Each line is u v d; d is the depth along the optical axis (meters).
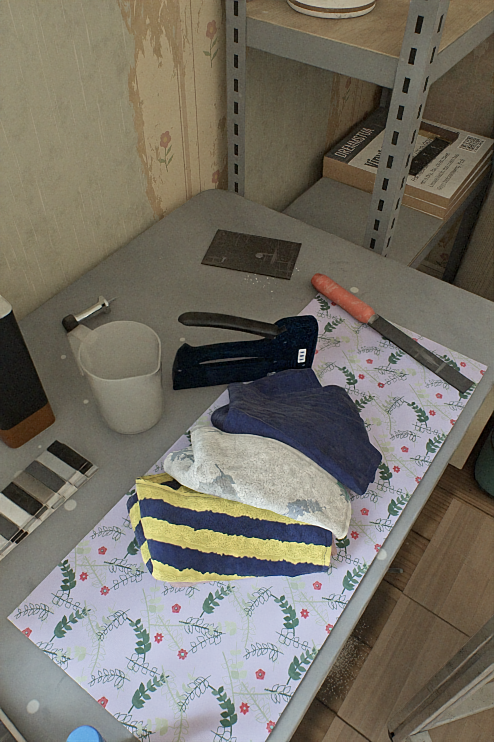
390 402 0.758
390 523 0.647
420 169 1.348
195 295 0.892
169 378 0.783
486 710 1.213
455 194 1.323
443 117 1.579
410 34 0.776
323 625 0.575
